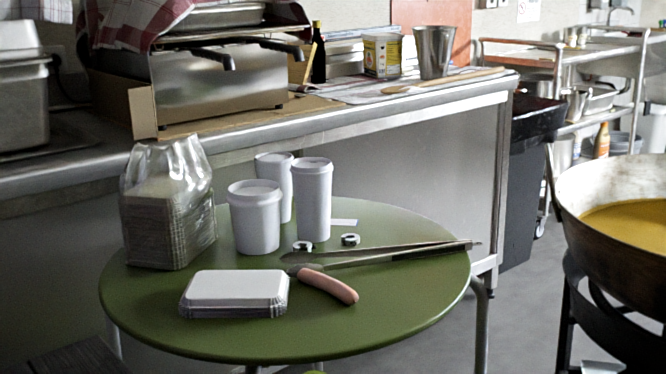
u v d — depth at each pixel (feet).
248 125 5.394
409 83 7.105
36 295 4.627
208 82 5.318
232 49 5.385
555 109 8.524
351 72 7.631
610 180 5.727
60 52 6.157
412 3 9.188
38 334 4.702
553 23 11.606
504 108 7.617
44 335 4.733
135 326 3.488
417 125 6.704
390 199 6.700
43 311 4.687
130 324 3.509
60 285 4.724
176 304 3.709
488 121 7.474
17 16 3.929
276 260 4.241
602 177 5.688
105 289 3.908
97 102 5.839
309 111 5.833
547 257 9.606
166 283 3.964
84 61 5.964
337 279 3.959
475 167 7.517
